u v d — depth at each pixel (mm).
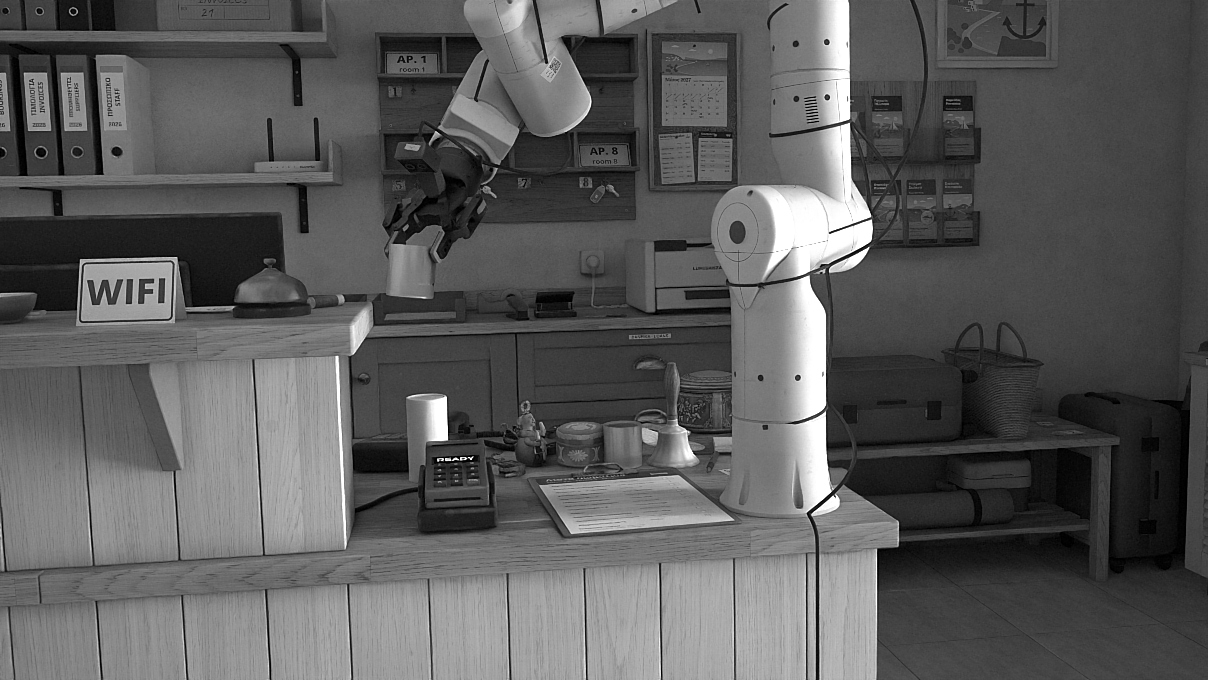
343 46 3324
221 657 1303
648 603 1375
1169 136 3752
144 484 1270
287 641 1313
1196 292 3741
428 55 3342
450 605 1338
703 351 3138
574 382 3091
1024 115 3667
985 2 3597
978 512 3368
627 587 1369
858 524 1385
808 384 1422
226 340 1123
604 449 1722
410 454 1648
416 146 1388
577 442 1719
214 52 3169
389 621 1329
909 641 2941
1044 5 3628
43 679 1275
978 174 3664
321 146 3344
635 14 1427
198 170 3298
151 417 1192
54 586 1248
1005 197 3687
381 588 1323
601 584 1364
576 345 3074
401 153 1393
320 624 1317
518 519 1434
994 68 3632
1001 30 3615
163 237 1459
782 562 1396
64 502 1259
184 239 1463
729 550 1363
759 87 3525
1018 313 3735
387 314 3266
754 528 1371
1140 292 3794
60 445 1252
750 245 1394
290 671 1317
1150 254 3786
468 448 1495
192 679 1301
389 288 1390
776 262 1393
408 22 3345
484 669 1352
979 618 3097
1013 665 2772
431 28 3357
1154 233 3780
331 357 1287
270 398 1282
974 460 3554
